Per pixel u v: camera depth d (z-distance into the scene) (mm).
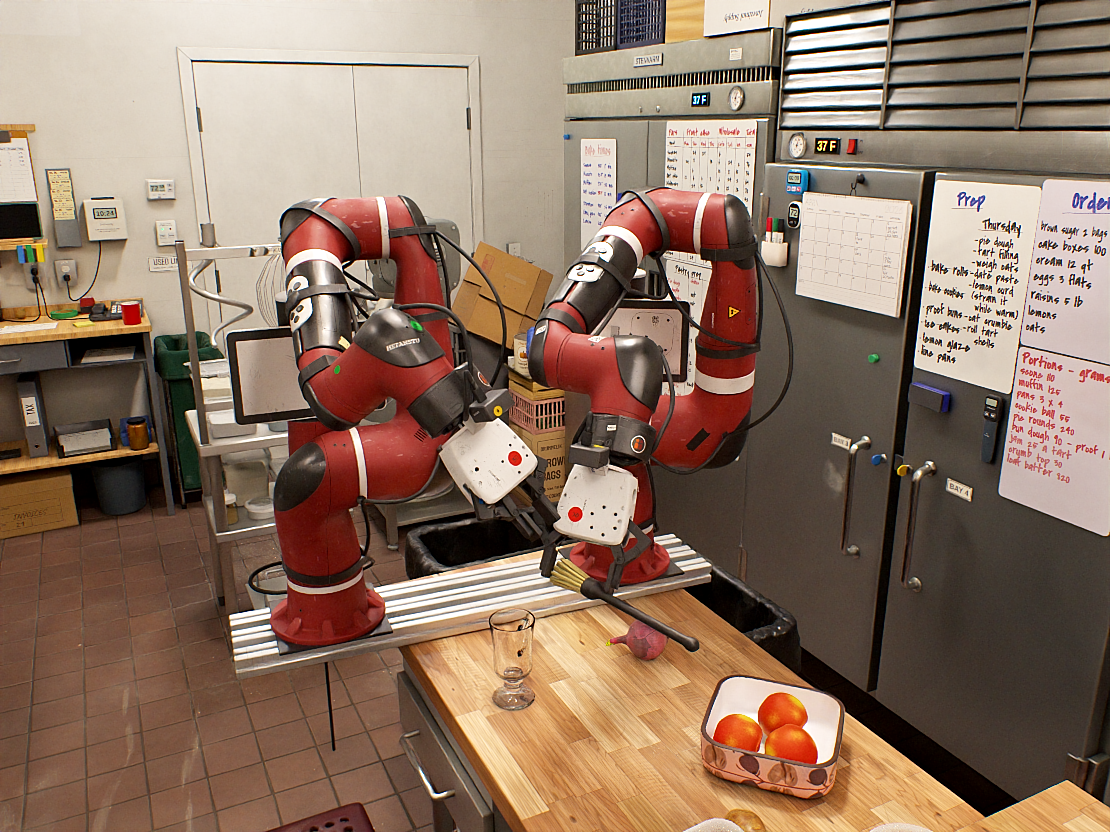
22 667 3249
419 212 1561
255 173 4705
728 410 1658
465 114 5110
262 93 4620
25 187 4255
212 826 2504
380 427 1572
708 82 3076
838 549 2748
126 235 4423
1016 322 2103
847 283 2527
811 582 2883
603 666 1643
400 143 4993
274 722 2939
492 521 2524
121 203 4377
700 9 3067
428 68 4953
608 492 1241
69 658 3303
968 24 2154
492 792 1378
